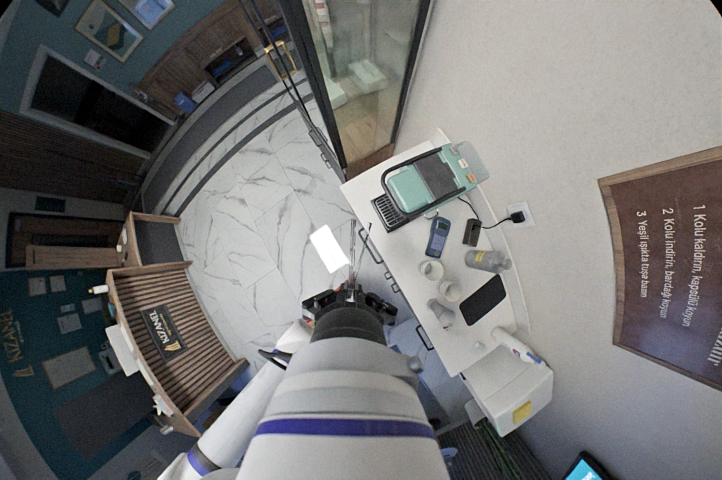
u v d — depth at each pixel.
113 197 1.308
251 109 1.442
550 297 0.341
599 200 0.130
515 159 0.285
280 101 1.423
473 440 1.127
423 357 1.491
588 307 0.203
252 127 1.453
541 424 0.441
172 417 0.582
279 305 1.531
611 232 0.122
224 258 1.541
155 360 0.701
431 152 0.309
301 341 0.523
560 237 0.254
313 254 1.488
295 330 0.538
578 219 0.190
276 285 1.521
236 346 1.598
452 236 0.548
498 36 0.112
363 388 0.056
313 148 1.438
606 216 0.125
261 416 0.285
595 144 0.097
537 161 0.231
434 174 0.313
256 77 1.409
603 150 0.089
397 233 0.556
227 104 1.448
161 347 0.813
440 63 0.264
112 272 0.568
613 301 0.132
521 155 0.262
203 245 1.552
